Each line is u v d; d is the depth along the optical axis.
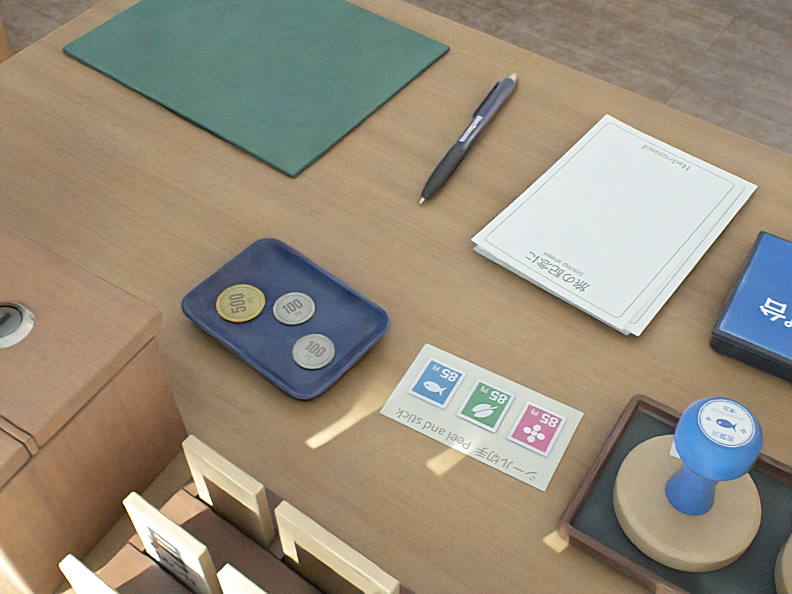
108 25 0.670
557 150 0.589
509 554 0.414
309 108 0.610
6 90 0.628
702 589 0.399
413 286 0.515
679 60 1.977
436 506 0.429
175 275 0.520
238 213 0.552
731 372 0.478
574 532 0.408
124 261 0.527
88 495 0.392
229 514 0.396
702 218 0.541
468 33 0.671
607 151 0.578
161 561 0.385
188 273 0.521
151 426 0.413
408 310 0.504
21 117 0.610
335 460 0.444
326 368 0.474
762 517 0.420
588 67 1.961
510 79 0.621
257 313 0.495
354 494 0.433
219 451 0.447
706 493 0.395
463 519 0.425
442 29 0.675
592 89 0.629
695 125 0.605
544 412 0.461
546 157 0.585
